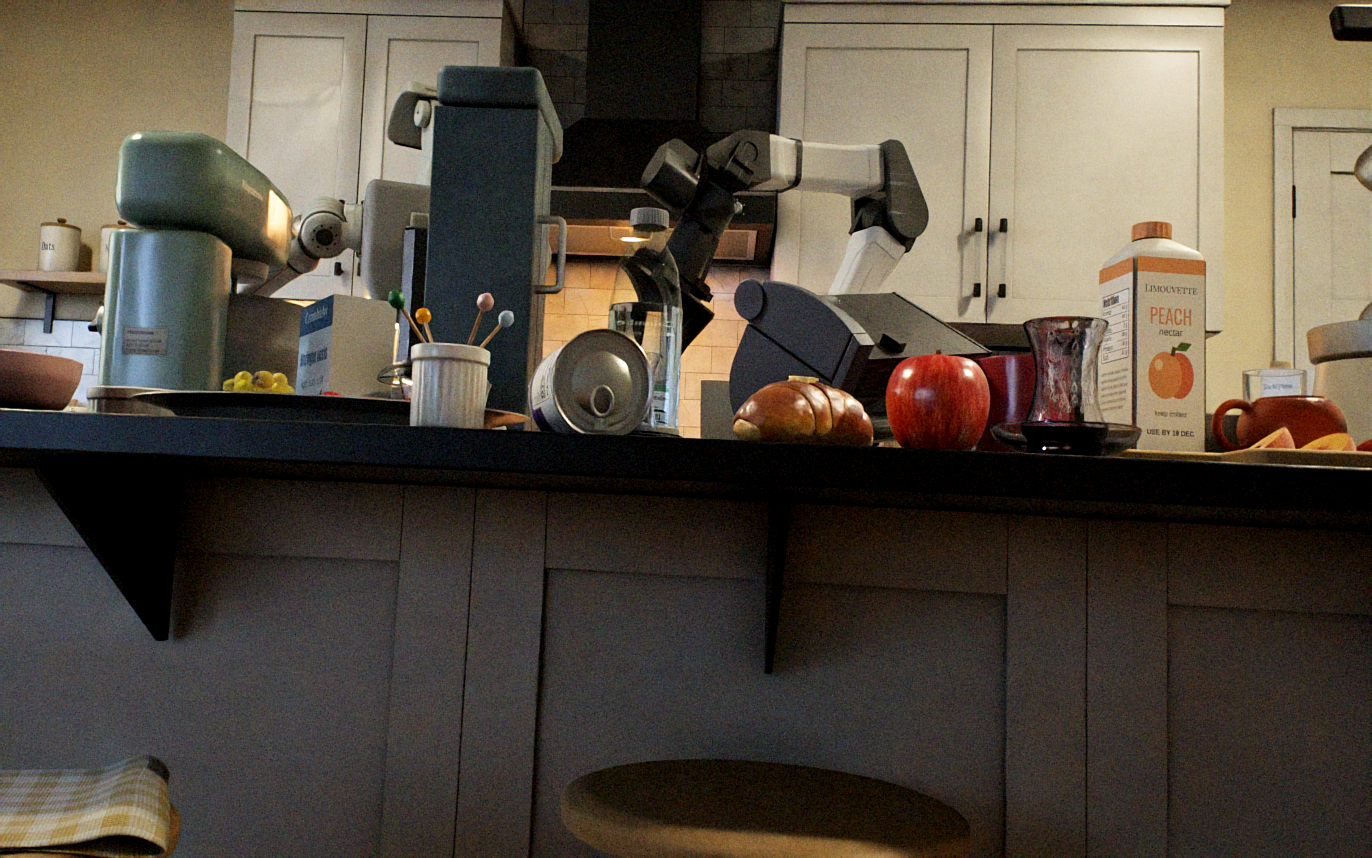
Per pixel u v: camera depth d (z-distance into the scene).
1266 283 3.621
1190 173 3.327
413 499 1.269
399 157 3.500
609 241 3.542
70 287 3.783
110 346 1.403
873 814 0.990
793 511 1.239
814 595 1.237
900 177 1.641
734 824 0.925
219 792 1.264
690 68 3.518
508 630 1.248
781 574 1.063
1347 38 1.548
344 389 1.395
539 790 1.239
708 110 3.791
